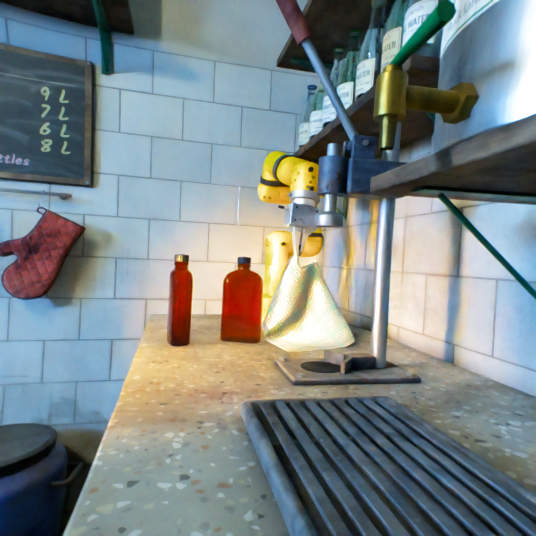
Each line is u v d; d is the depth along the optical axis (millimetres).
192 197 1430
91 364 1378
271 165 1158
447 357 853
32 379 1340
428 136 952
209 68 1427
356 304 1265
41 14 1310
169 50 1395
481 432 497
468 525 292
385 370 712
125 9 1236
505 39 365
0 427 1243
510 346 703
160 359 756
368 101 768
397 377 674
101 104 1354
